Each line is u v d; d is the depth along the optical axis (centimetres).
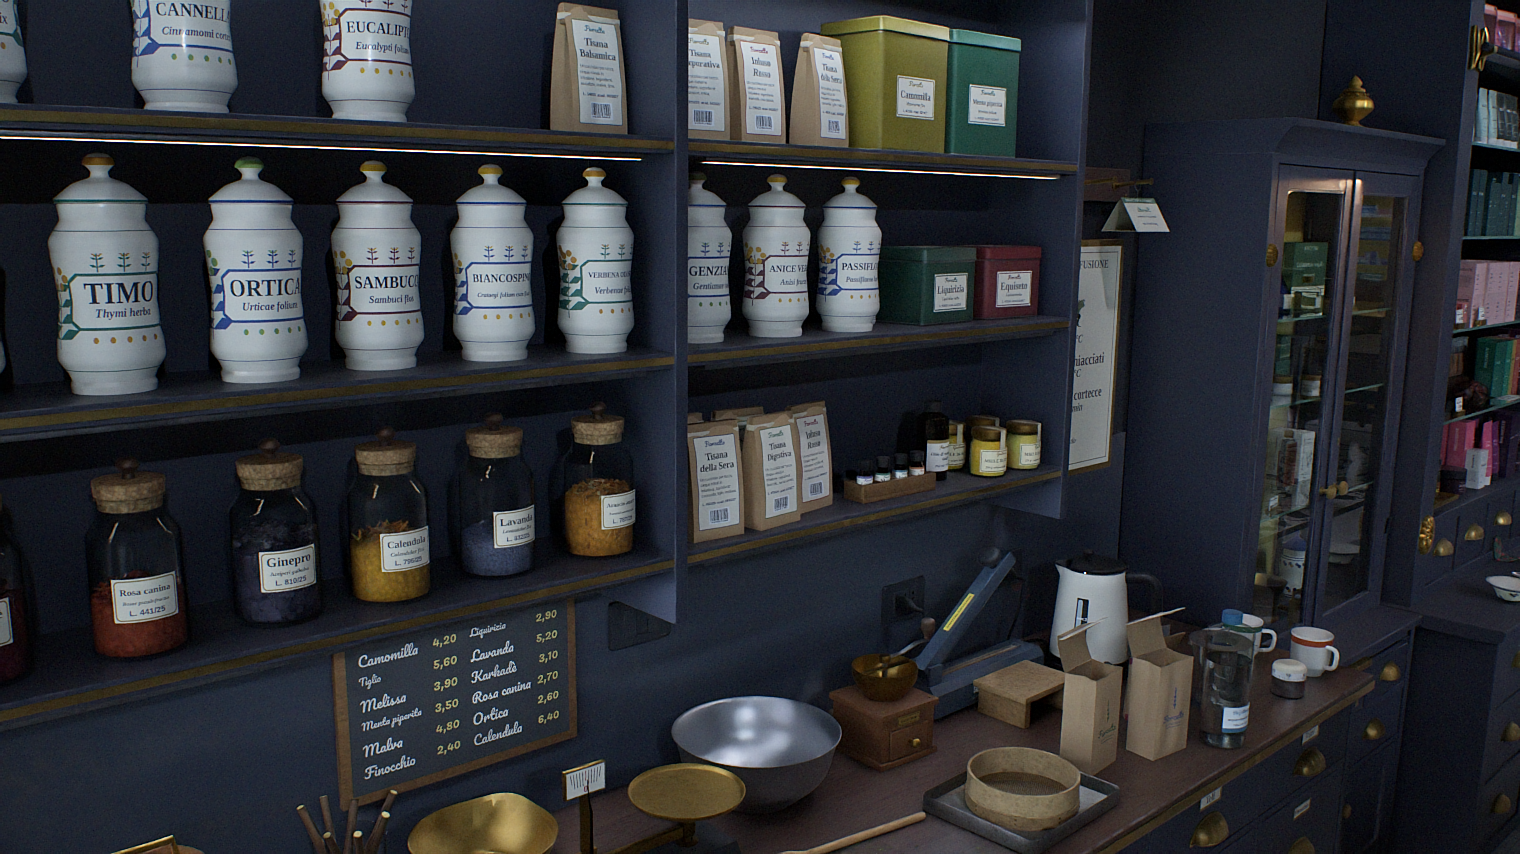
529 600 153.1
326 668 156.3
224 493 144.9
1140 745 204.9
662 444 167.1
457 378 141.8
